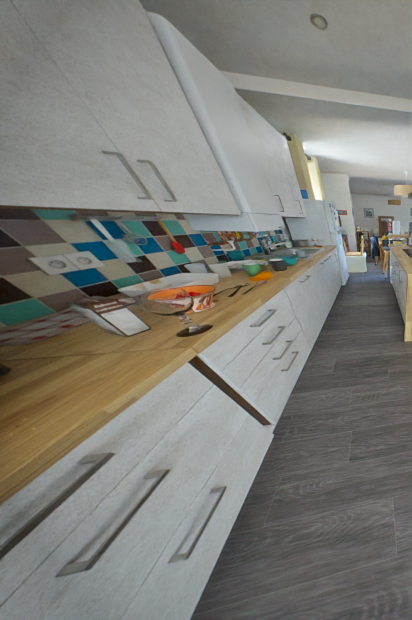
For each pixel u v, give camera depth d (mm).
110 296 779
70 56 498
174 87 768
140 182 602
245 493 670
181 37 782
